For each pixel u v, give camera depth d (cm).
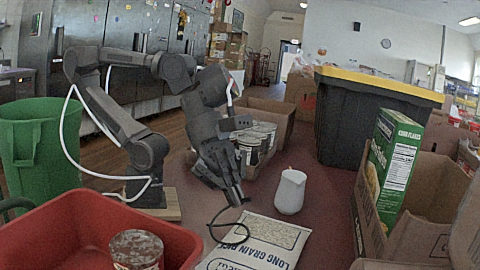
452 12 557.1
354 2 813.2
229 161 50.6
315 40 885.6
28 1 201.7
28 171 109.2
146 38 343.8
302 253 51.9
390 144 49.4
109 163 251.0
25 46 213.6
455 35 718.5
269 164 97.9
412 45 785.2
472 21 529.1
